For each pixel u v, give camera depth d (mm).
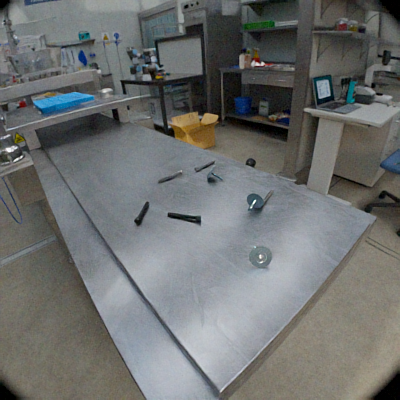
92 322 1188
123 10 5354
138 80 3350
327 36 1593
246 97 3738
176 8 4503
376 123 1380
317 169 1897
